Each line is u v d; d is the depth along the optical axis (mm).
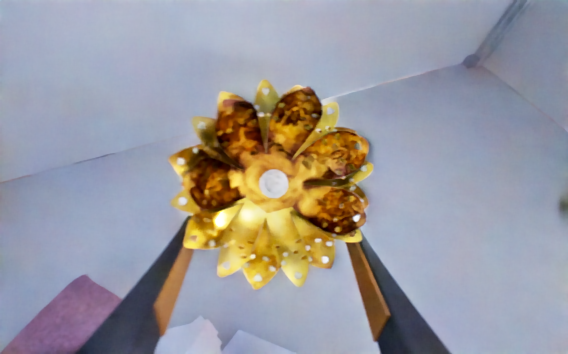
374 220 470
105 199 459
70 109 408
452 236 463
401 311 77
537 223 488
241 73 481
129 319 67
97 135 465
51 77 361
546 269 441
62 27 322
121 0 324
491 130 613
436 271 428
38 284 381
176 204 84
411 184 517
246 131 98
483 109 651
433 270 428
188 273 402
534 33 628
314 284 405
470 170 545
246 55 455
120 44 363
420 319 75
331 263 103
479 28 658
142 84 422
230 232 95
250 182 105
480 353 370
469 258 443
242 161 104
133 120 470
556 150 592
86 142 467
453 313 395
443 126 610
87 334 336
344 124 593
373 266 93
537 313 403
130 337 63
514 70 688
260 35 435
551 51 610
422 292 409
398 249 444
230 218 105
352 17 479
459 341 376
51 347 327
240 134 97
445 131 602
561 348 379
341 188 103
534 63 645
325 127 103
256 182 106
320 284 406
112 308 354
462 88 691
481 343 376
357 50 551
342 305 392
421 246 449
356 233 100
